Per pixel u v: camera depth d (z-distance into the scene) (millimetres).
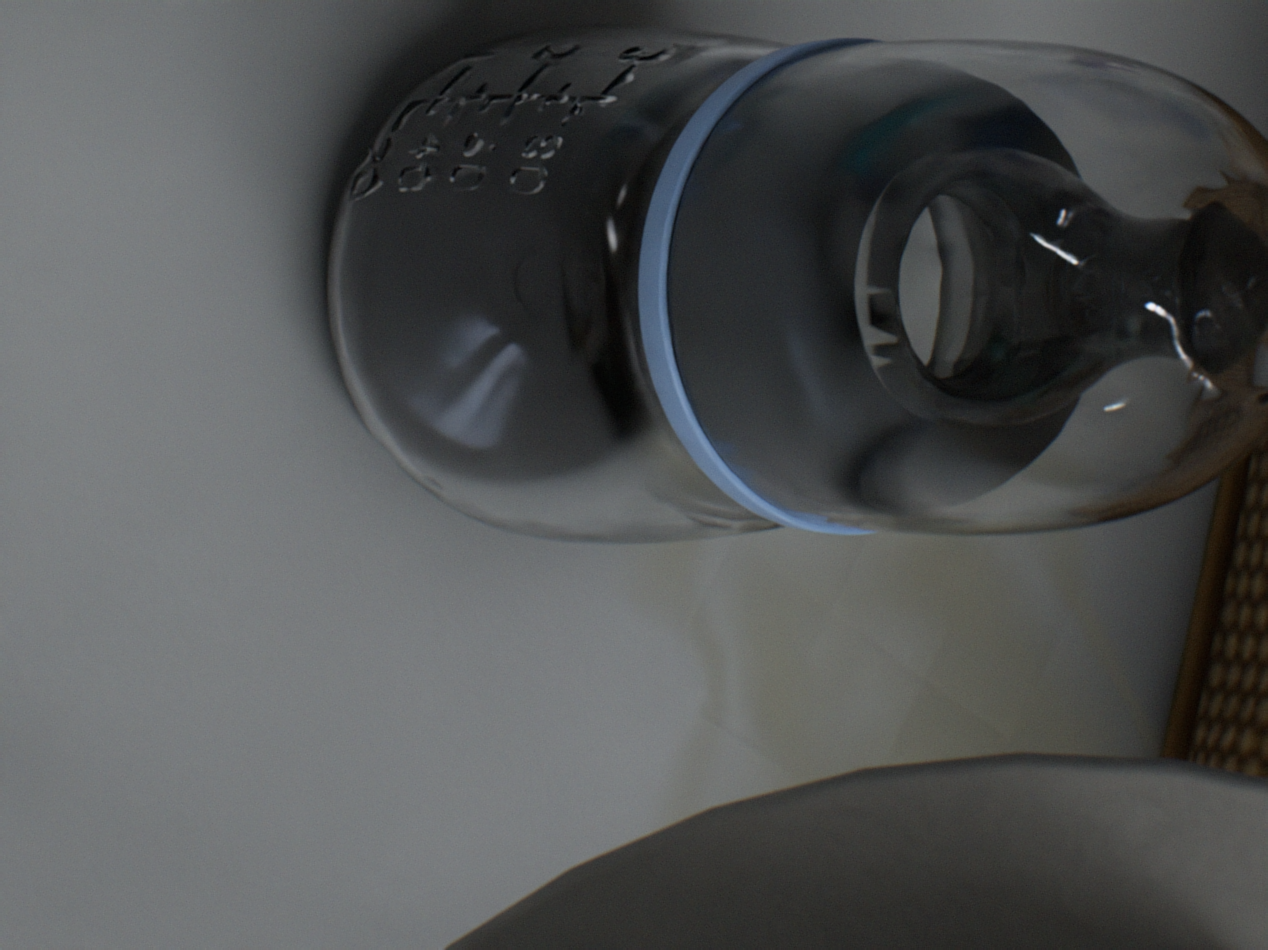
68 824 266
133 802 270
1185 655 357
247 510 281
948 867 63
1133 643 353
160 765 272
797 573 321
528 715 298
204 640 277
